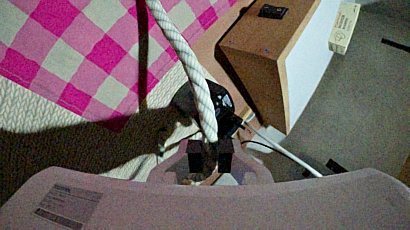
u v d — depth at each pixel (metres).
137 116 0.155
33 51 0.062
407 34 0.225
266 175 0.066
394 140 0.218
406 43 0.227
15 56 0.054
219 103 0.152
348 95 0.322
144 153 0.190
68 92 0.094
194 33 0.145
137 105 0.147
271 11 0.134
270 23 0.136
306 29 0.129
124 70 0.119
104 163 0.154
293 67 0.154
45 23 0.059
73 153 0.122
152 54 0.128
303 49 0.150
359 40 0.326
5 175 0.074
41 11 0.053
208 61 0.182
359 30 0.330
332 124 0.331
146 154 0.193
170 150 0.221
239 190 0.051
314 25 0.140
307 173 0.270
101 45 0.095
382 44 0.276
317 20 0.139
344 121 0.313
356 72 0.318
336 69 0.359
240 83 0.252
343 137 0.305
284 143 0.393
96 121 0.125
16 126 0.072
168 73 0.152
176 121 0.198
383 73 0.265
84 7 0.071
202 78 0.081
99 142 0.138
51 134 0.098
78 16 0.071
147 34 0.114
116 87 0.123
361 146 0.269
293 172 0.317
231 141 0.095
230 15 0.160
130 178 0.196
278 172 0.376
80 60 0.090
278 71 0.134
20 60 0.058
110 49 0.101
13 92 0.062
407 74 0.219
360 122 0.285
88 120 0.119
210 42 0.167
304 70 0.191
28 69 0.064
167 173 0.069
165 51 0.135
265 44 0.132
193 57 0.081
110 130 0.141
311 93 0.326
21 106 0.070
